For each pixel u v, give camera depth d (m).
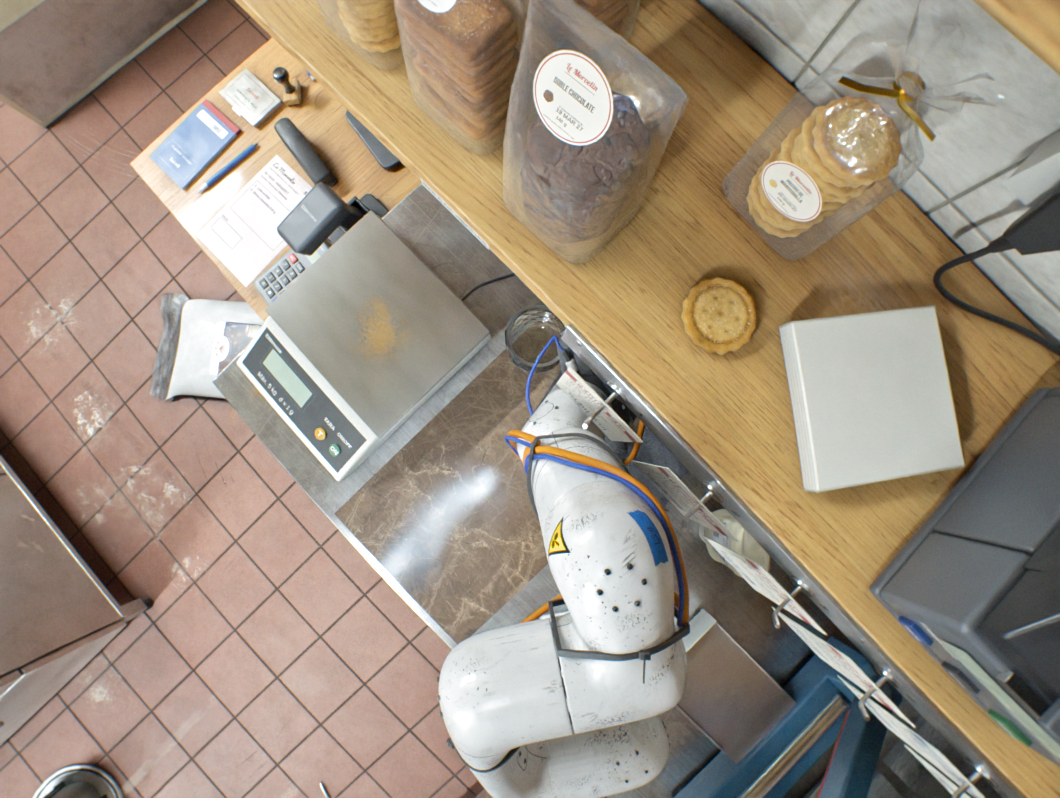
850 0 0.322
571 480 0.385
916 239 0.391
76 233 1.720
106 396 1.664
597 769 0.452
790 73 0.401
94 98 1.771
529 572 0.743
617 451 0.711
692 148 0.397
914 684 0.360
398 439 0.762
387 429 0.688
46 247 1.715
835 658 0.437
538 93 0.253
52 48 1.583
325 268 0.708
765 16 0.378
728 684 0.682
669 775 0.716
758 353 0.381
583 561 0.319
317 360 0.696
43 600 1.279
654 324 0.383
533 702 0.327
